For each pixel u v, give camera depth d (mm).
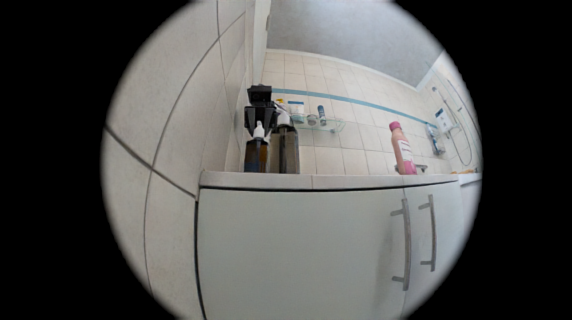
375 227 234
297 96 1274
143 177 91
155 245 93
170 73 108
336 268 201
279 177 243
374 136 1239
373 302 176
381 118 1354
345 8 1021
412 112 1555
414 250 222
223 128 348
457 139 1226
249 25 411
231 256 189
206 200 214
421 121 1533
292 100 1246
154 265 81
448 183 310
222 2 147
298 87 1324
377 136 1246
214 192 221
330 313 167
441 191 292
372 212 244
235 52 337
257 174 239
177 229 142
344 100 1352
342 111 1286
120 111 54
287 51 1604
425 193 279
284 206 230
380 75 1751
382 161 1151
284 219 222
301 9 1095
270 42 1508
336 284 190
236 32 293
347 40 1442
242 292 168
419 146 1328
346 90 1423
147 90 81
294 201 235
